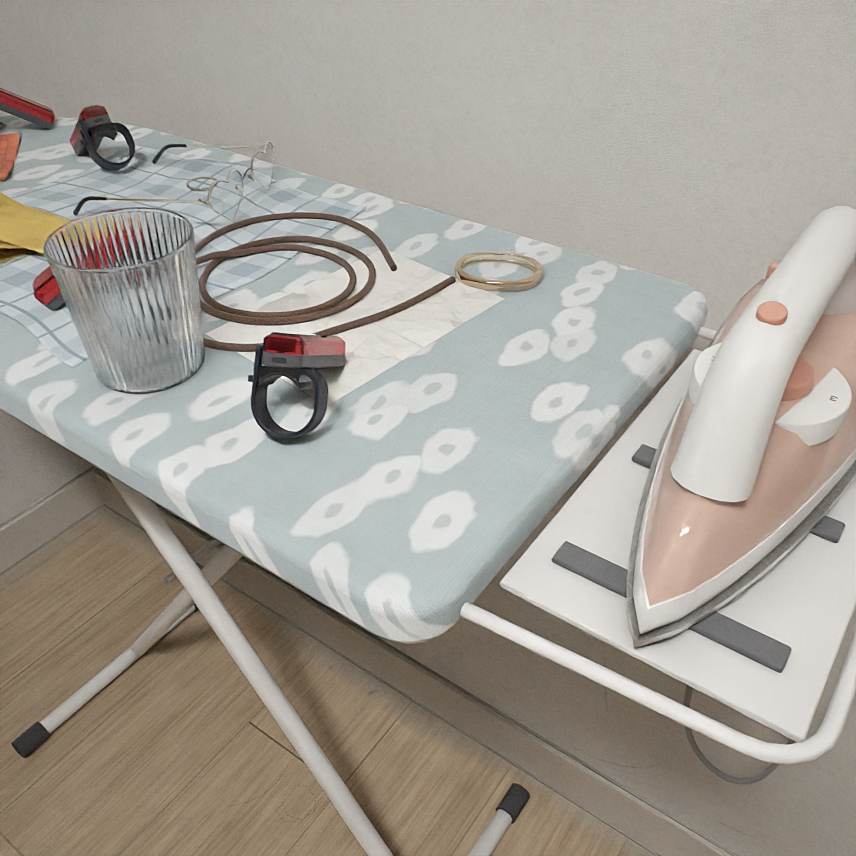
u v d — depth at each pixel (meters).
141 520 0.900
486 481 0.452
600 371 0.536
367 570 0.400
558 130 0.691
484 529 0.422
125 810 1.197
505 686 1.178
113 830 1.174
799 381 0.419
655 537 0.388
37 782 1.230
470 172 0.765
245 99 0.888
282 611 1.462
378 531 0.421
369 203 0.751
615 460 0.496
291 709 0.970
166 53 0.924
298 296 0.614
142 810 1.197
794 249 0.413
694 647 0.389
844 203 0.589
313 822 1.183
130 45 0.952
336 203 0.746
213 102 0.919
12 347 0.560
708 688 0.371
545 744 1.181
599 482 0.481
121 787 1.224
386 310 0.587
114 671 1.357
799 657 0.384
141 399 0.512
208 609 0.926
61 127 0.919
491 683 1.196
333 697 1.345
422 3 0.705
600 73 0.645
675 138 0.637
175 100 0.955
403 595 0.388
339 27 0.768
